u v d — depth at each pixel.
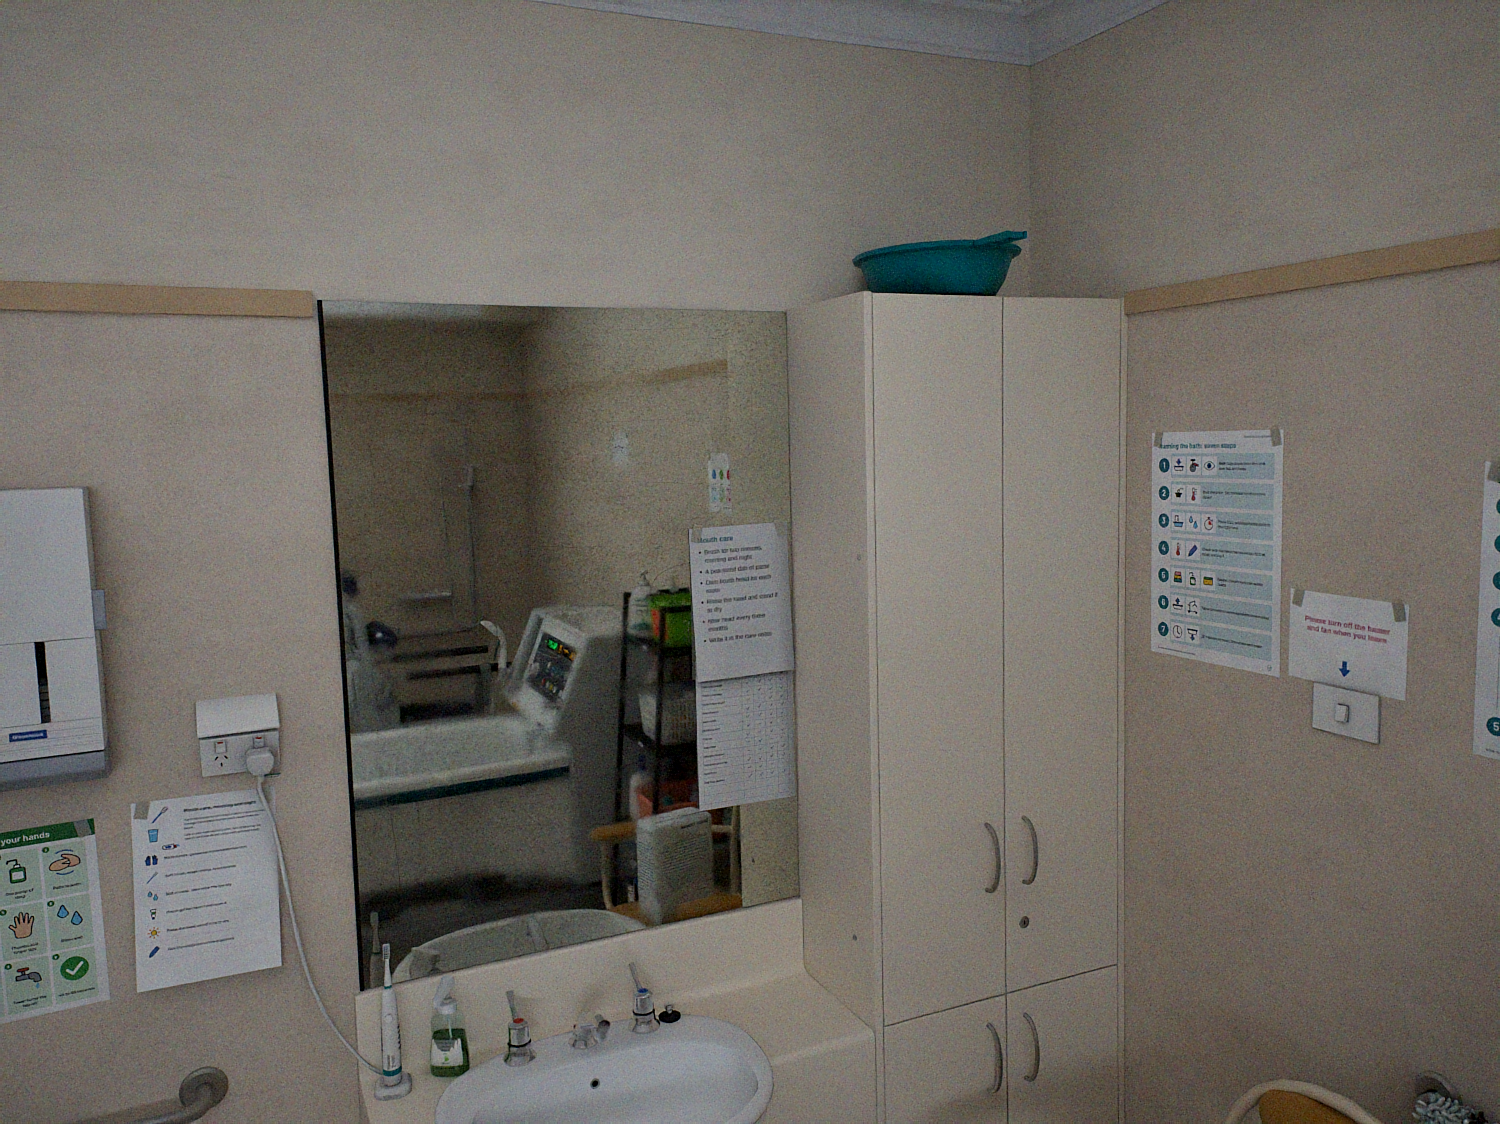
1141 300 2.231
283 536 1.951
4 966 1.838
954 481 2.142
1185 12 2.109
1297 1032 2.039
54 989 1.869
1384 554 1.824
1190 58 2.104
